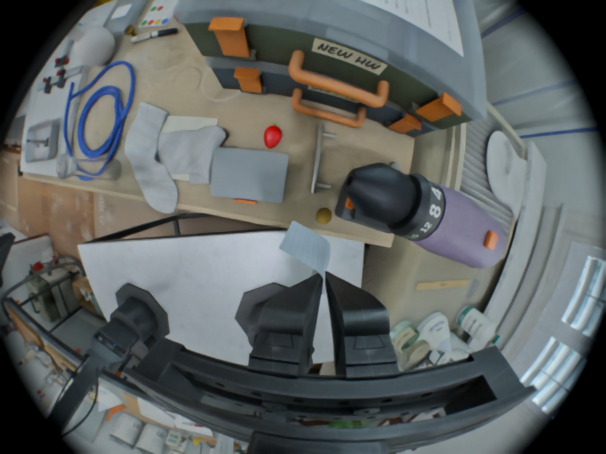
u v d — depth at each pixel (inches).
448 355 17.08
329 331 17.77
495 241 3.95
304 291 3.56
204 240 14.25
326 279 4.93
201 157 10.87
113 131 8.87
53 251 36.54
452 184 13.70
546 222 14.91
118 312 11.60
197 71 9.46
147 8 6.48
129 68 7.87
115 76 8.11
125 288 14.04
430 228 4.10
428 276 17.21
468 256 4.55
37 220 32.17
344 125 11.60
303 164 11.99
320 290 4.74
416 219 4.06
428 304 18.32
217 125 10.73
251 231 15.34
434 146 14.28
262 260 15.15
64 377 15.18
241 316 15.87
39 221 32.54
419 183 4.10
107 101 8.60
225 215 12.22
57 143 7.66
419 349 14.10
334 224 13.16
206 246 14.38
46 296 25.43
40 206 31.51
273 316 2.60
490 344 20.86
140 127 9.72
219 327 16.38
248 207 12.27
